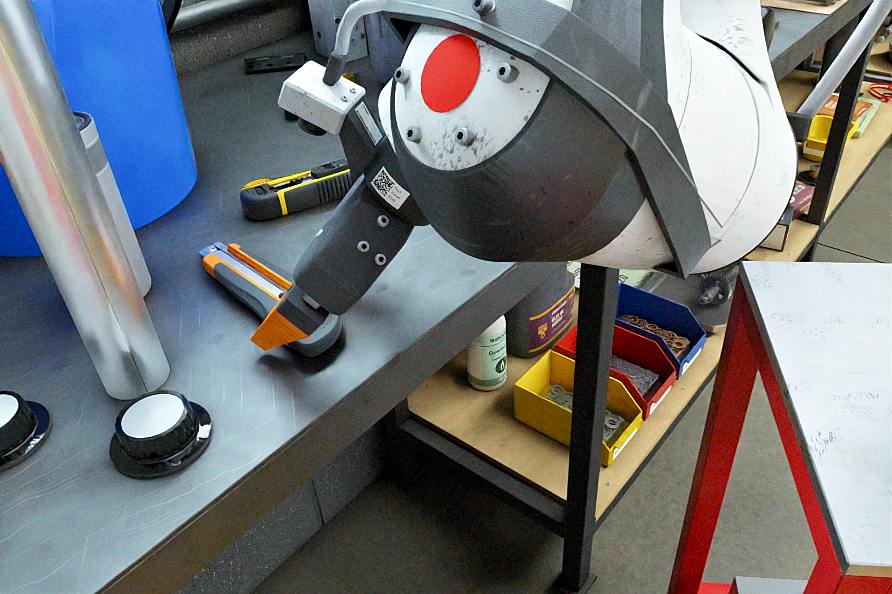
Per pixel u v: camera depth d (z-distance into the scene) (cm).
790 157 28.6
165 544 36.1
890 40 307.3
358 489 161.3
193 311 51.2
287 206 60.9
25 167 34.8
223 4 91.8
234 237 59.1
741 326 81.8
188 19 88.8
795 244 195.8
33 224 37.0
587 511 124.2
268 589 144.0
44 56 33.5
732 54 28.8
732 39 27.4
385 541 151.5
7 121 33.4
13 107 33.1
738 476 159.3
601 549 146.8
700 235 25.7
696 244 25.9
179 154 63.6
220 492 38.0
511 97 19.9
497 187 20.9
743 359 84.6
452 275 52.8
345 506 159.4
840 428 60.2
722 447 93.7
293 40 102.6
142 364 43.3
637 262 27.3
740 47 27.3
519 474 138.8
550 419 142.3
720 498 99.6
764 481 157.8
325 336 45.6
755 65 27.4
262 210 60.2
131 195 59.5
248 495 39.7
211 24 95.0
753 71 27.2
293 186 61.3
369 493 161.9
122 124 56.5
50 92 34.0
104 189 47.4
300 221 60.6
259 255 56.7
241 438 41.0
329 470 150.4
